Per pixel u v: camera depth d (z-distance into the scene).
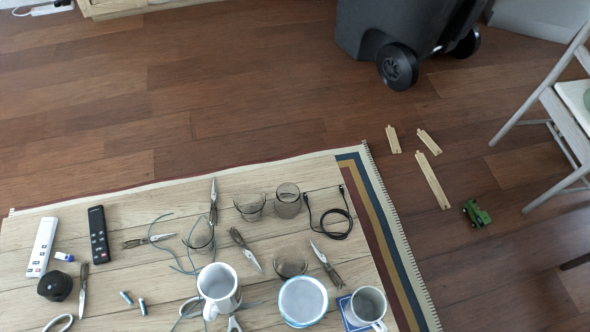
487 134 1.686
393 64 1.708
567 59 1.170
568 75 1.981
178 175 1.495
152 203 0.966
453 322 1.200
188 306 0.821
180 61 1.885
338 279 0.872
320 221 0.953
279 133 1.635
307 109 1.721
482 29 2.182
